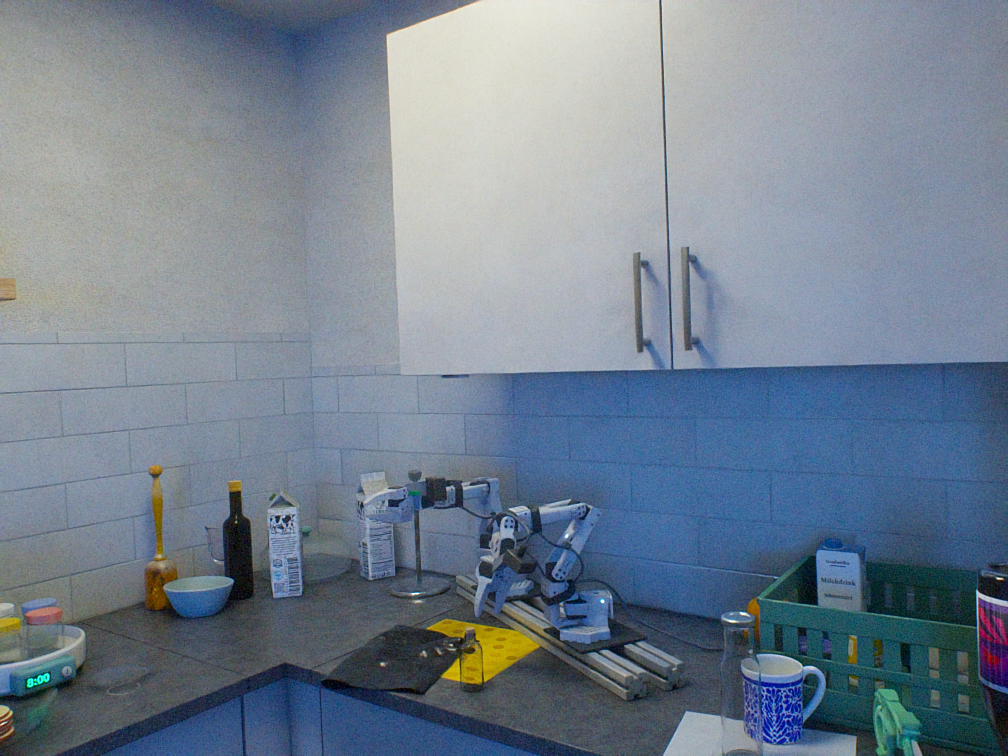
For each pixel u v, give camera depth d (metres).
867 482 1.478
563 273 1.431
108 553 1.872
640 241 1.341
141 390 1.942
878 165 1.124
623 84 1.346
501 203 1.503
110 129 1.898
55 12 1.802
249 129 2.209
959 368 1.384
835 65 1.151
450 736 1.308
